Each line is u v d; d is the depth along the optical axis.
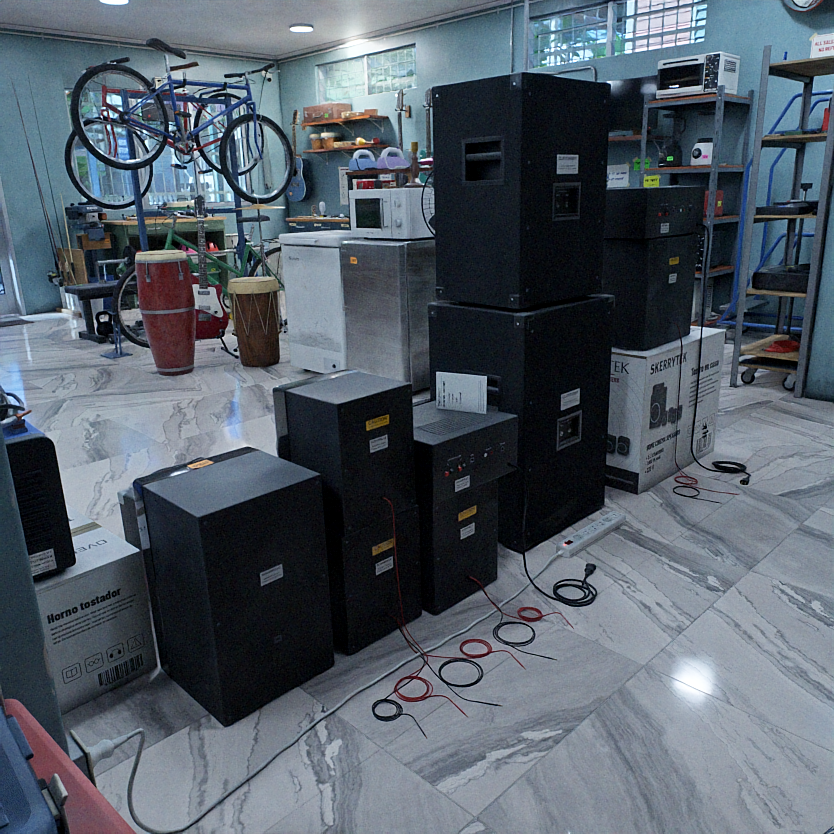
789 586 2.030
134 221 7.210
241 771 1.435
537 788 1.374
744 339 5.179
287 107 8.676
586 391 2.325
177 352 4.553
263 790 1.388
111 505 2.694
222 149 5.470
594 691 1.632
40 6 6.077
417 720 1.559
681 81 5.002
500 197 2.001
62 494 1.531
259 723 1.564
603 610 1.941
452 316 2.220
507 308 2.147
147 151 5.737
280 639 1.608
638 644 1.794
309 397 1.643
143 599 1.697
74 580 1.569
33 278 7.208
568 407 2.267
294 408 1.694
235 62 8.251
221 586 1.473
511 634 1.849
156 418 3.734
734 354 3.948
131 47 7.440
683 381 2.732
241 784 1.397
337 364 4.261
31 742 0.793
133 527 1.969
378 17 6.809
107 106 5.473
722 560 2.179
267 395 4.099
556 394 2.208
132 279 5.937
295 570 1.602
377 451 1.694
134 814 1.226
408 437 1.760
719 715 1.548
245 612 1.528
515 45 6.314
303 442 1.700
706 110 4.912
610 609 1.945
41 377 4.666
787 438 3.184
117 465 3.094
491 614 1.930
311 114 8.006
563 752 1.460
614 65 5.732
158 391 4.250
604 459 2.490
